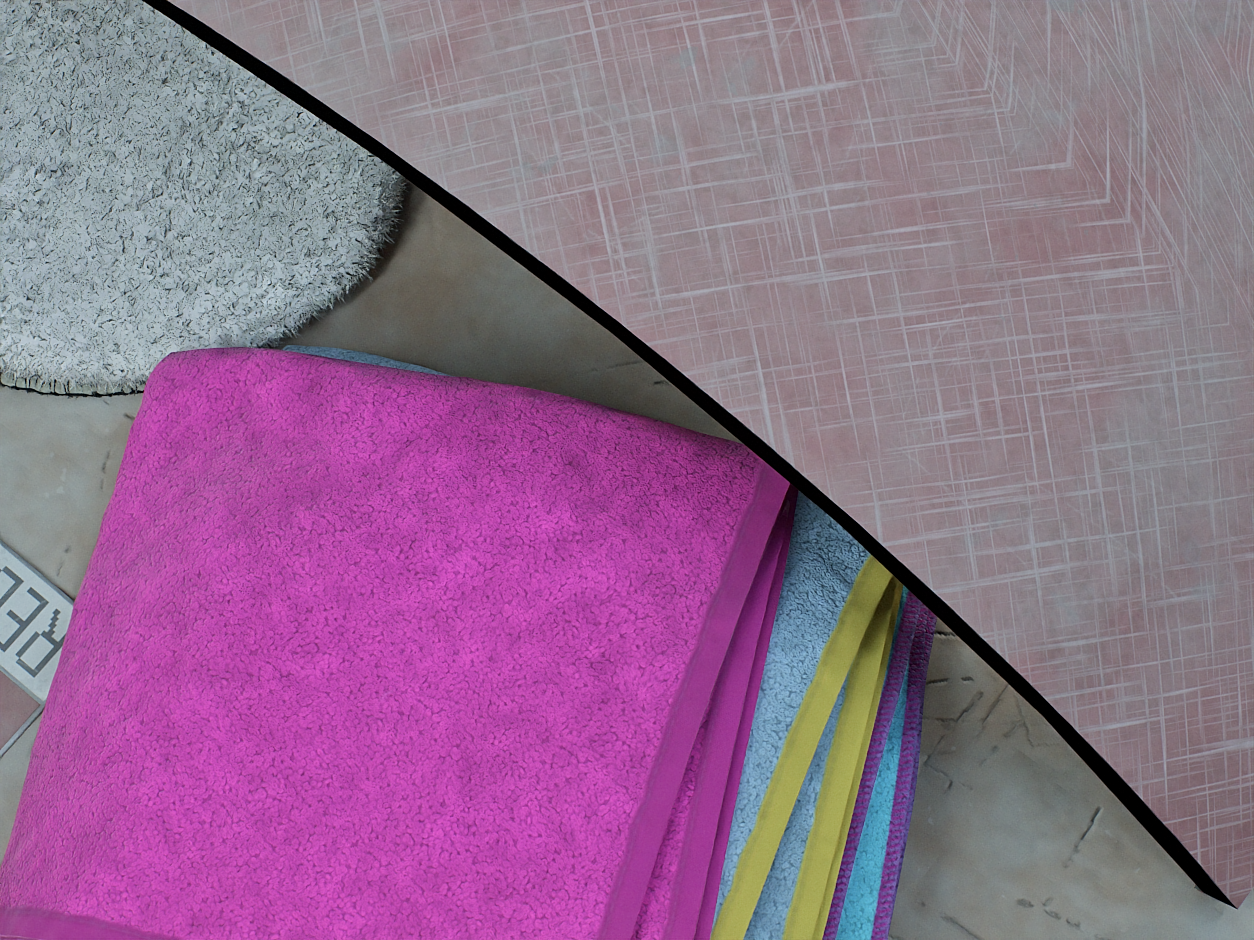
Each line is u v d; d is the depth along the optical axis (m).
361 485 0.711
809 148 0.668
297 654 0.697
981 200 0.673
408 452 0.714
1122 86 0.681
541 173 0.667
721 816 0.688
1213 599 0.694
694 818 0.686
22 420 0.764
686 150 0.667
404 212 0.780
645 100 0.668
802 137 0.669
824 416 0.665
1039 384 0.675
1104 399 0.680
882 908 0.698
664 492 0.706
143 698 0.700
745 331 0.664
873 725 0.704
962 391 0.671
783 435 0.664
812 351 0.665
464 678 0.695
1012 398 0.674
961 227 0.672
